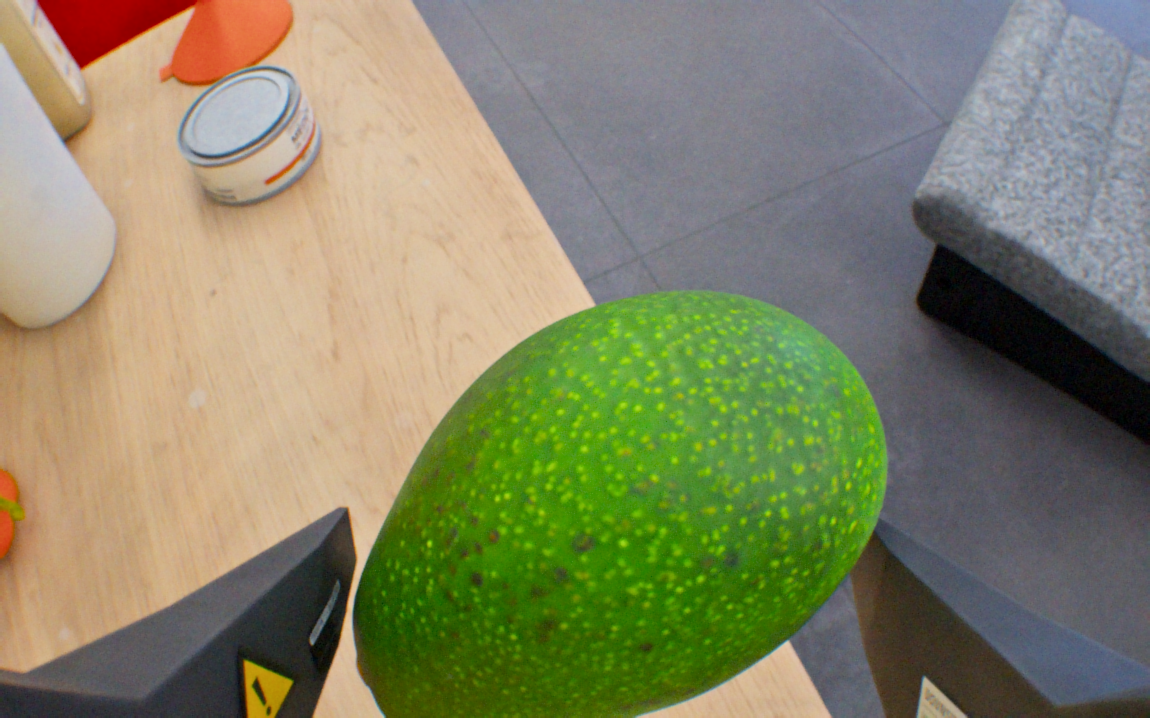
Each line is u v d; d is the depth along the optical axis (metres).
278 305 0.516
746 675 0.375
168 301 0.532
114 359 0.515
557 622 0.092
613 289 1.540
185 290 0.534
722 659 0.096
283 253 0.536
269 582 0.098
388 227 0.534
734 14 1.886
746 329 0.100
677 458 0.090
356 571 0.425
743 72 1.780
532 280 0.499
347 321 0.502
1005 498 1.248
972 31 1.788
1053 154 1.125
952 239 1.172
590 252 1.587
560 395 0.097
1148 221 1.055
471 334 0.486
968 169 1.106
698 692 0.103
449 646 0.101
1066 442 1.274
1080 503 1.218
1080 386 1.271
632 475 0.090
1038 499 1.236
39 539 0.455
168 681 0.074
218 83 0.567
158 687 0.073
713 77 1.782
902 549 0.105
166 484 0.464
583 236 1.608
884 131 1.653
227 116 0.545
